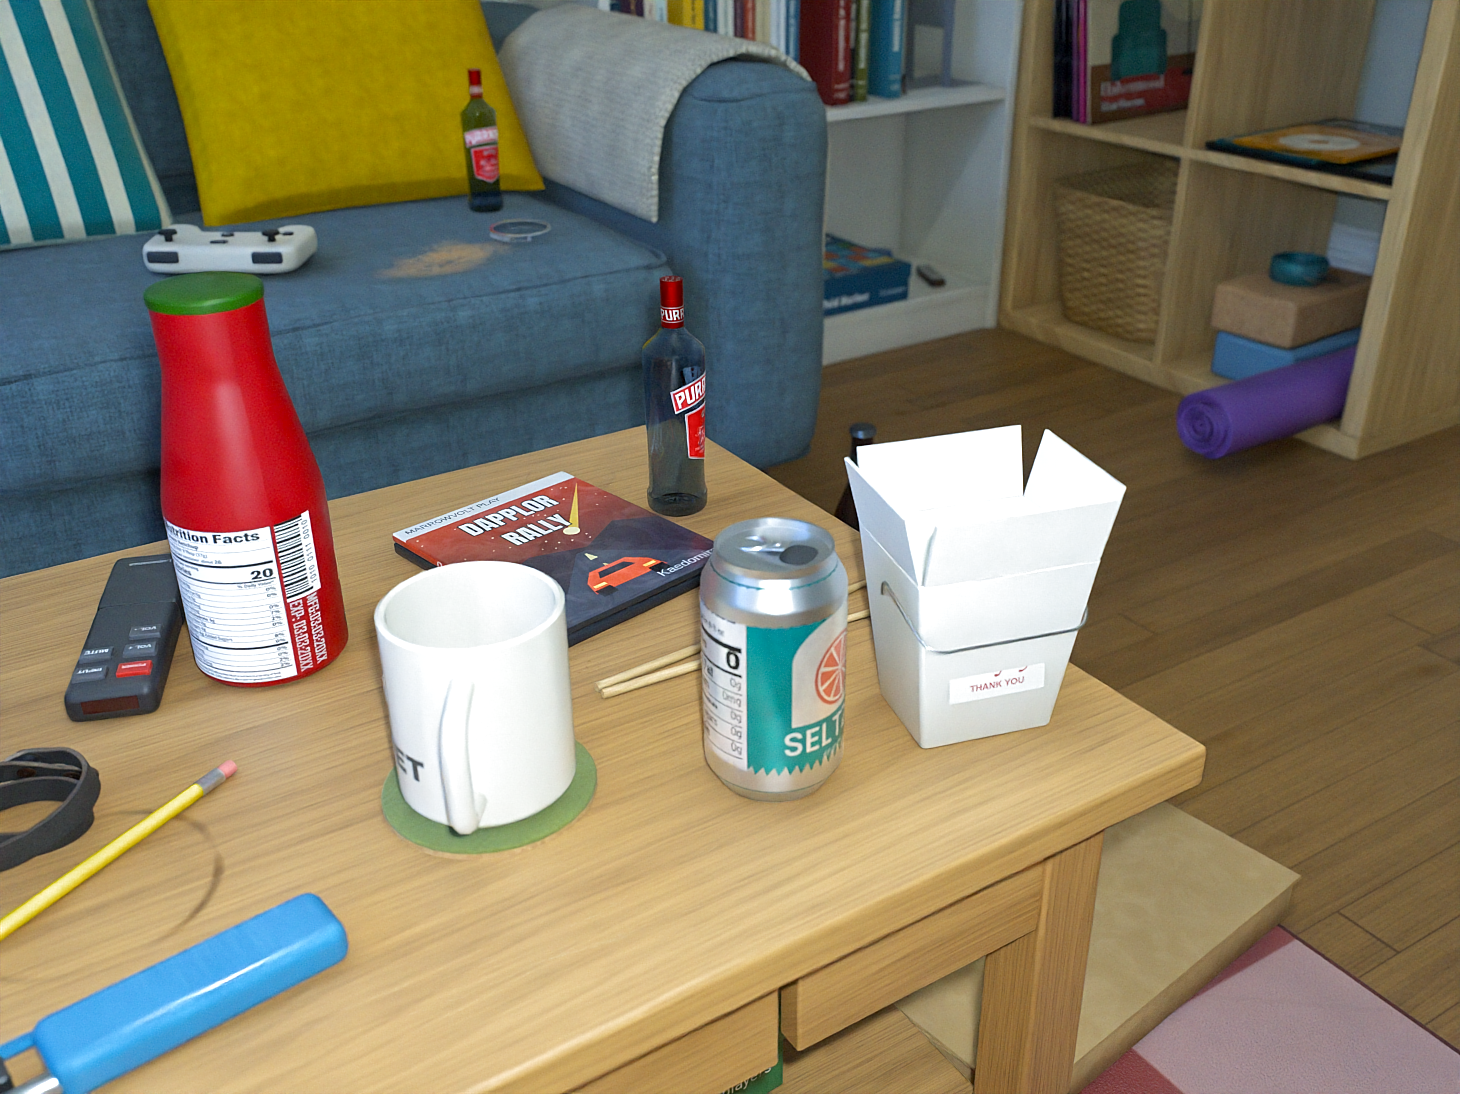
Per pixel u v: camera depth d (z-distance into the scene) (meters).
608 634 0.778
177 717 0.710
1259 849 1.266
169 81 1.657
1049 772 0.660
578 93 1.603
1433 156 1.845
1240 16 2.087
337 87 1.570
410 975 0.547
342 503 0.935
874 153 2.634
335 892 0.591
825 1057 0.870
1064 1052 0.778
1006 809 0.635
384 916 0.577
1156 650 1.572
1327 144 2.027
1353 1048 1.055
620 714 0.707
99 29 1.544
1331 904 1.202
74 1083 0.490
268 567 0.700
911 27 2.442
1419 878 1.231
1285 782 1.354
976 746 0.679
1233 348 2.206
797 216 1.513
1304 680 1.514
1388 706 1.469
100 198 1.479
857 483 0.657
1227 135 2.173
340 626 0.752
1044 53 2.376
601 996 0.536
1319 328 2.152
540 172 1.717
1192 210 2.196
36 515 1.243
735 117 1.444
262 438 0.682
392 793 0.643
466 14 1.671
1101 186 2.527
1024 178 2.461
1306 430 2.088
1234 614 1.642
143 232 1.521
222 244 1.377
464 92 1.642
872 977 0.659
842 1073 0.859
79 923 0.577
